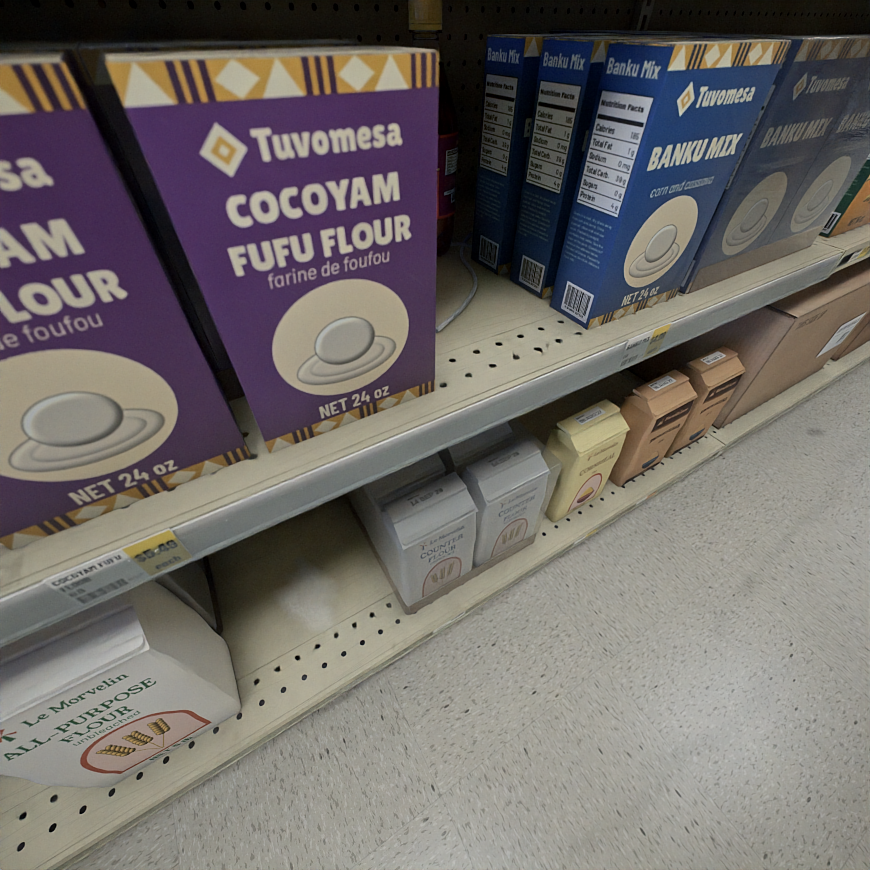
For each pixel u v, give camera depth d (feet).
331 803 1.756
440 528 1.452
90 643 1.033
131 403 0.719
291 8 1.551
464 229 1.937
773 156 1.241
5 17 1.173
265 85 0.545
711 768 1.844
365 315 0.843
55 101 0.470
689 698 2.034
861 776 1.828
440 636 2.230
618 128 1.002
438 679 2.086
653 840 1.682
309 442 0.966
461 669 2.118
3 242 0.516
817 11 2.758
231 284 0.675
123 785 1.421
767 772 1.836
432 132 0.691
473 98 1.965
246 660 1.699
